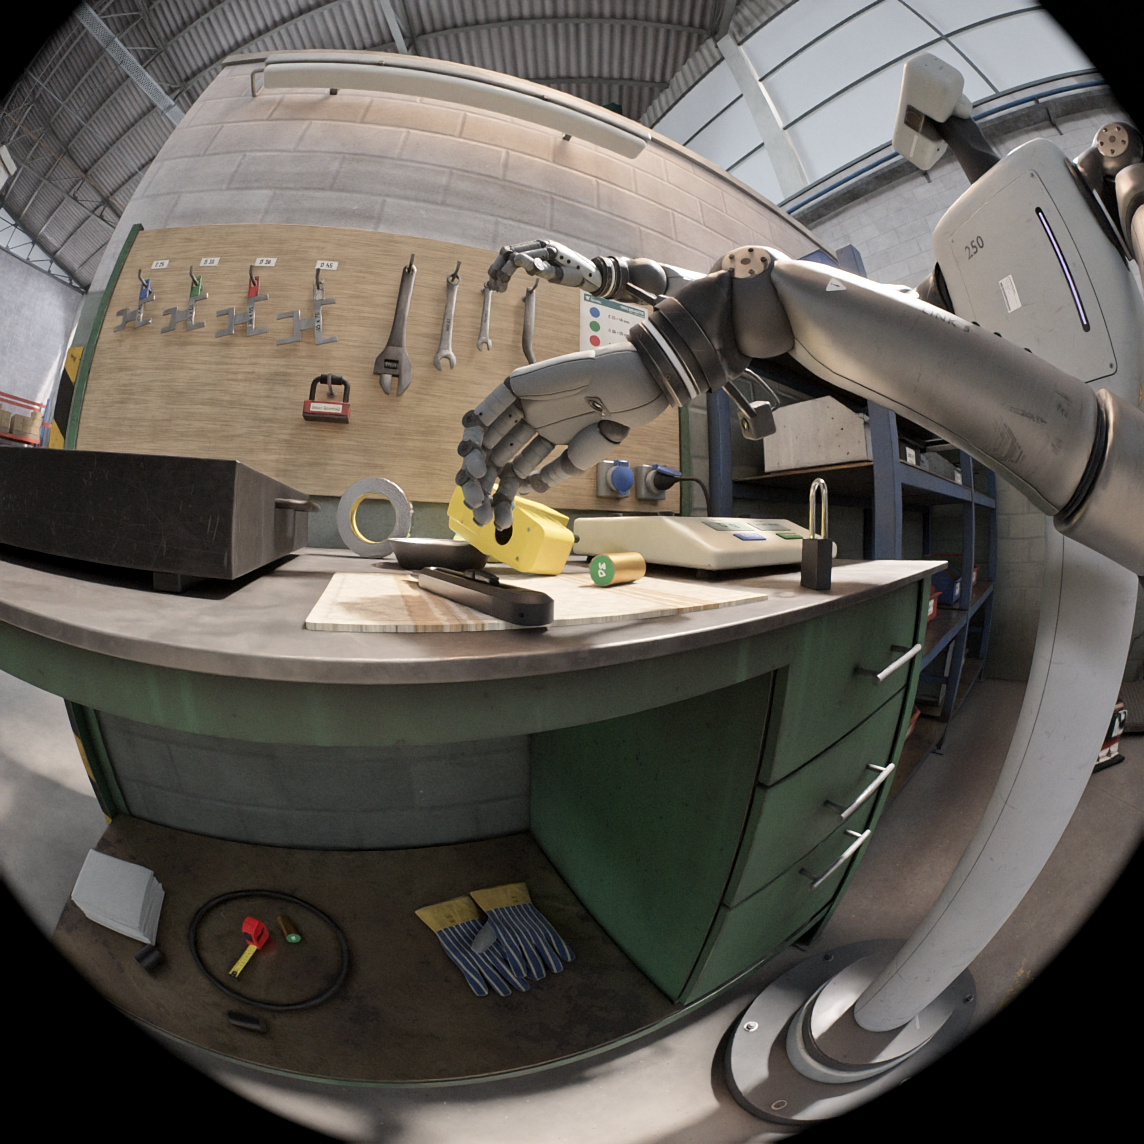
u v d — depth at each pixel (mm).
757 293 207
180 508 197
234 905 338
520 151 997
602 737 600
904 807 798
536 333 950
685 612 279
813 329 188
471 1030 229
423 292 841
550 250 475
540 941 448
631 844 490
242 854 498
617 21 3584
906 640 474
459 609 257
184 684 140
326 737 172
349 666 151
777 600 311
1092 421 70
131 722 487
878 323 158
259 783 617
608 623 251
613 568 378
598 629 235
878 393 175
